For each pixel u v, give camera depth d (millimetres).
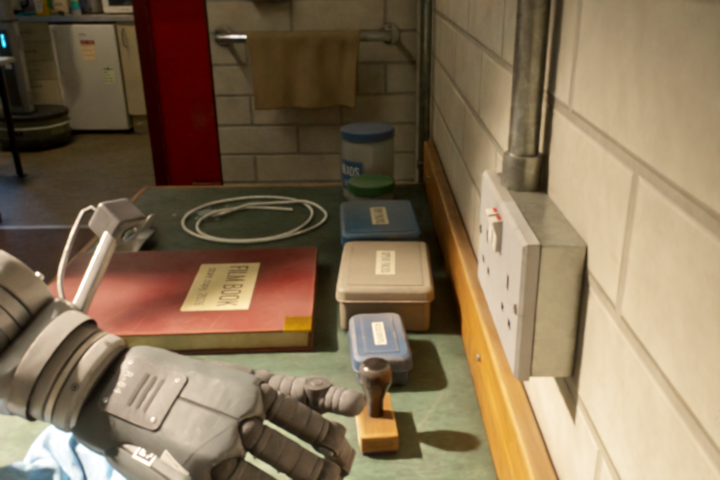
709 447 252
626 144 328
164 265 914
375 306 783
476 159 781
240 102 1783
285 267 901
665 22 285
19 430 641
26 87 5186
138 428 384
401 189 1286
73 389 388
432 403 666
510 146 473
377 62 1743
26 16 5439
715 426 248
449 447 606
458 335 785
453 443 611
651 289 301
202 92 3419
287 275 878
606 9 354
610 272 351
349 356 748
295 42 1649
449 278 900
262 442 378
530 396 531
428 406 662
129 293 838
